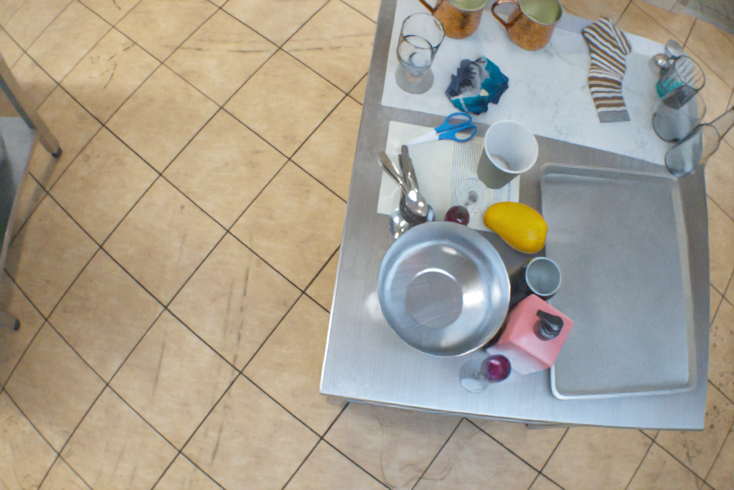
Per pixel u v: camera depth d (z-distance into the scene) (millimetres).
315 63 2068
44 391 1670
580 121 1101
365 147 1037
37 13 2029
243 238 1876
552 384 943
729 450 1855
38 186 1843
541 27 1052
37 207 1824
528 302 864
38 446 1617
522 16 1055
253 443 1717
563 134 1088
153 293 1799
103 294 1779
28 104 1545
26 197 1827
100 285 1785
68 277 1778
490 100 1083
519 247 977
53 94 1938
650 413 967
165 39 2039
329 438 1746
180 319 1789
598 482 1787
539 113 1094
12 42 1983
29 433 1623
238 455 1702
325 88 2045
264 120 1990
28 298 1743
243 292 1832
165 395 1723
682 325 1014
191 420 1713
